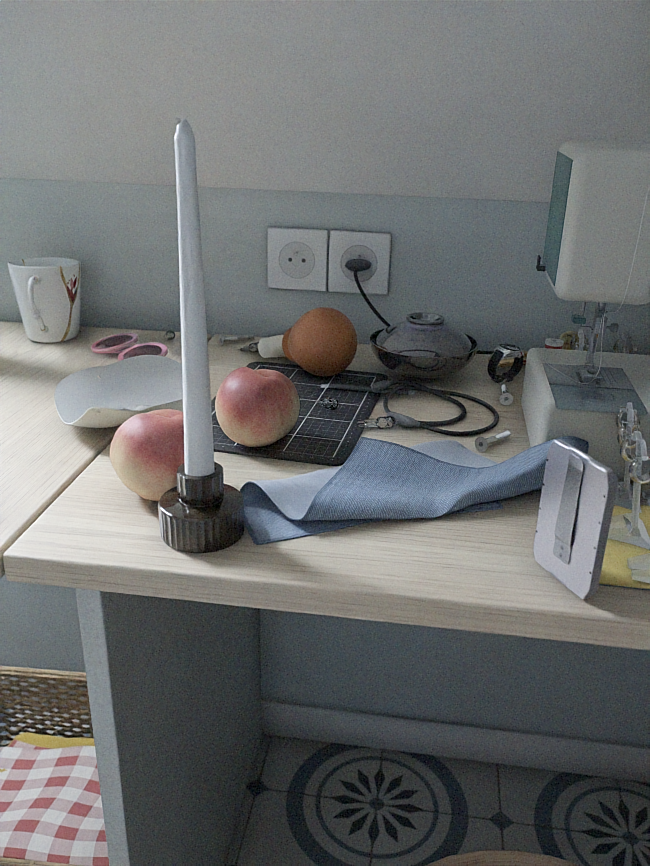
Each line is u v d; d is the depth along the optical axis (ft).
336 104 3.178
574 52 2.906
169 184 3.563
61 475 2.377
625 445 2.094
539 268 2.554
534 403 2.561
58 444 2.578
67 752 4.077
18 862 3.195
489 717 4.496
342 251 3.546
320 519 2.118
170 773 2.887
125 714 2.369
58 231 3.722
